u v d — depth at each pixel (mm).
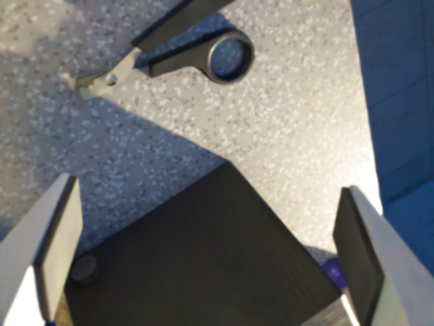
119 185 305
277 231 274
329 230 399
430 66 1634
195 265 279
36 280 103
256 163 338
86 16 251
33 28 244
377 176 1786
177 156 312
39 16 243
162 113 294
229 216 294
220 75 294
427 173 1887
